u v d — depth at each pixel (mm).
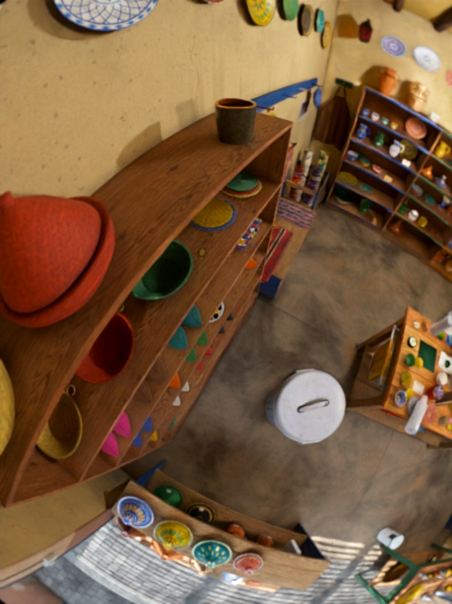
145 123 523
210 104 694
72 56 203
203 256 801
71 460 500
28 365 322
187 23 325
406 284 2407
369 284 2397
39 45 119
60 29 120
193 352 1199
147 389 853
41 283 269
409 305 2284
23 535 305
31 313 285
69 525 584
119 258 418
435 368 1159
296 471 1618
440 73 734
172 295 742
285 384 1306
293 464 1648
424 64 774
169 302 732
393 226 2565
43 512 539
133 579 970
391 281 2421
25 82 166
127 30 237
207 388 1951
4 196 201
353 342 2114
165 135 622
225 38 472
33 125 256
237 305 1649
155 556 1180
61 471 458
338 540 1227
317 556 826
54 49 155
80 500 849
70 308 307
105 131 431
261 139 619
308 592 891
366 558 1035
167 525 838
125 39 259
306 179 2596
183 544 779
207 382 1967
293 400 1254
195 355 1193
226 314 1318
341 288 2370
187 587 986
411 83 1086
